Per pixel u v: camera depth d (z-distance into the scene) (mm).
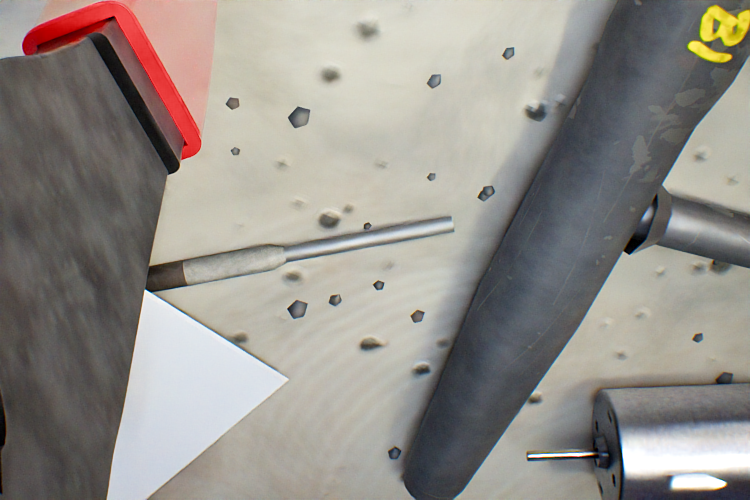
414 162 256
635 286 272
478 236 265
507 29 242
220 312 272
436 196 260
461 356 265
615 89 230
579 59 246
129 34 154
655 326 278
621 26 227
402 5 239
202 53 179
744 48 223
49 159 123
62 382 108
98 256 126
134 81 151
